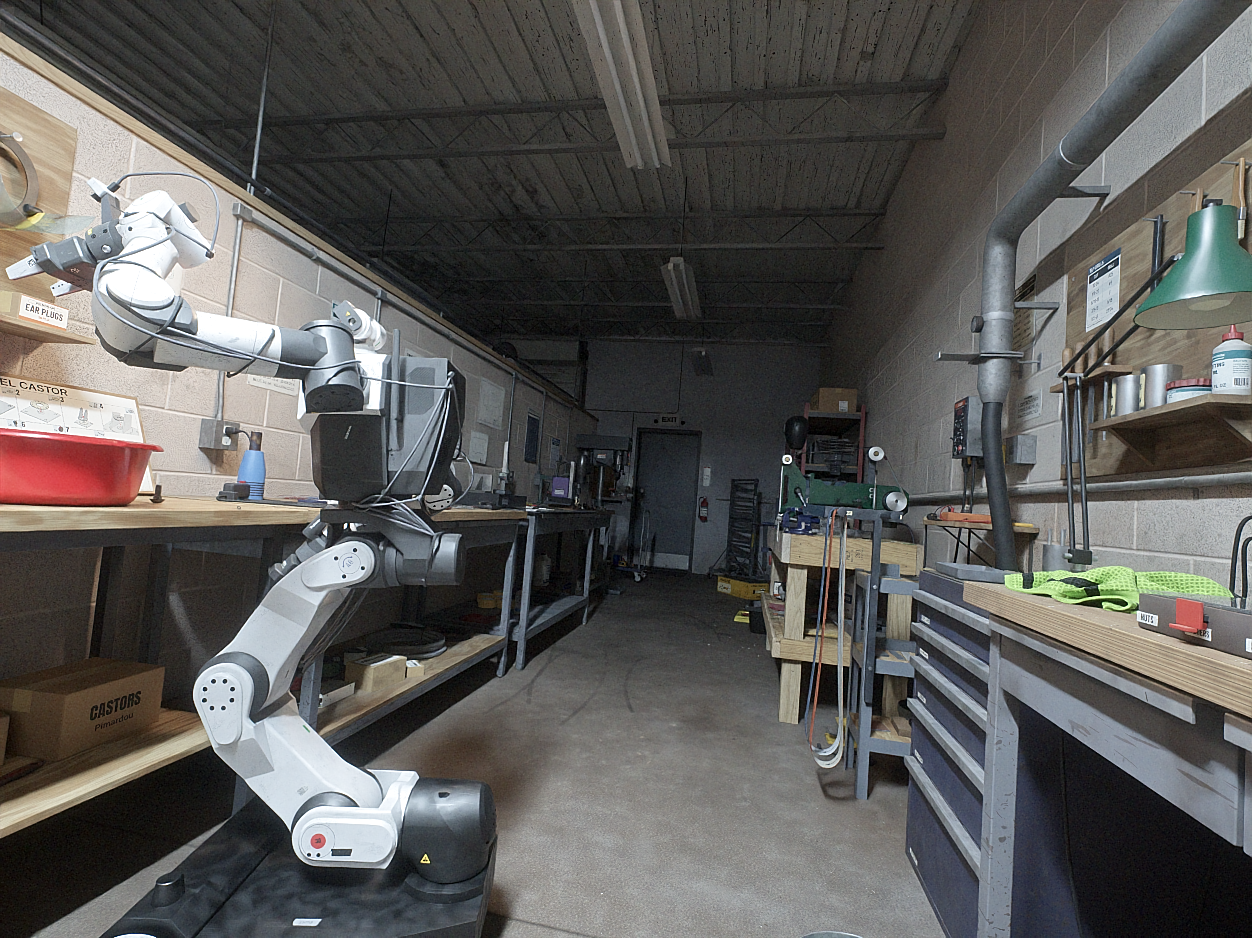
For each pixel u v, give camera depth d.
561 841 1.714
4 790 1.222
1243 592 1.060
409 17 3.358
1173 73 1.263
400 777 1.332
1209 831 1.096
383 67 3.784
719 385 9.094
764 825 1.890
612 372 9.431
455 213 5.665
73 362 1.669
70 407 1.624
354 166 5.034
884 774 2.345
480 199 5.431
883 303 4.833
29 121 1.522
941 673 1.600
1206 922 1.087
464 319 9.224
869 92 3.584
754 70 3.527
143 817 1.669
